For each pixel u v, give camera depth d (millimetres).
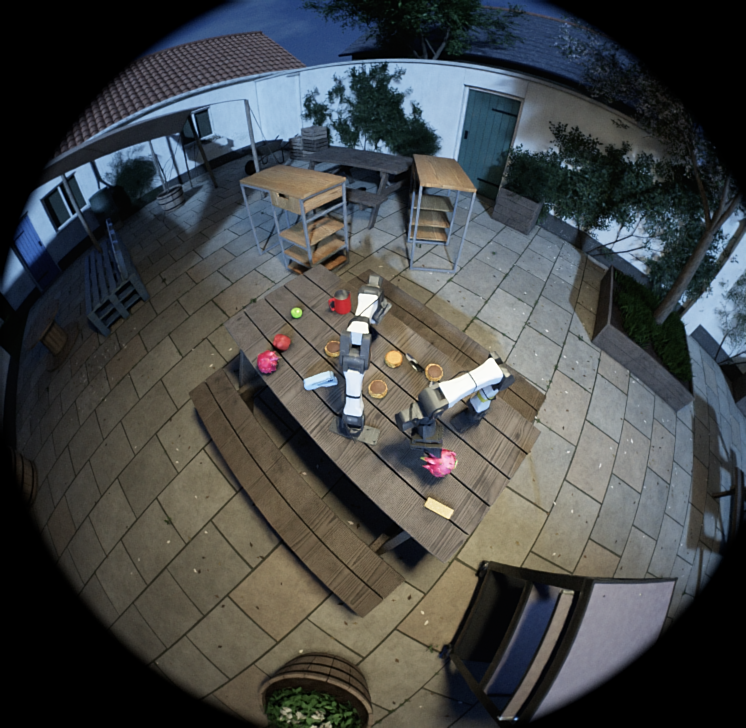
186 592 1059
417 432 861
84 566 839
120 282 2114
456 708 693
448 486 983
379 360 1294
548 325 2502
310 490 1206
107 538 1092
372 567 1014
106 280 2198
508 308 2592
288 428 1832
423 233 3165
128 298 2556
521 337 2388
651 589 415
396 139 4045
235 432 1353
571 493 1591
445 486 983
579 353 2324
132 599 869
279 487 1200
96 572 866
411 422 760
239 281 2675
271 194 1998
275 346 1258
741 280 1512
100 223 3413
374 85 3436
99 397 1773
